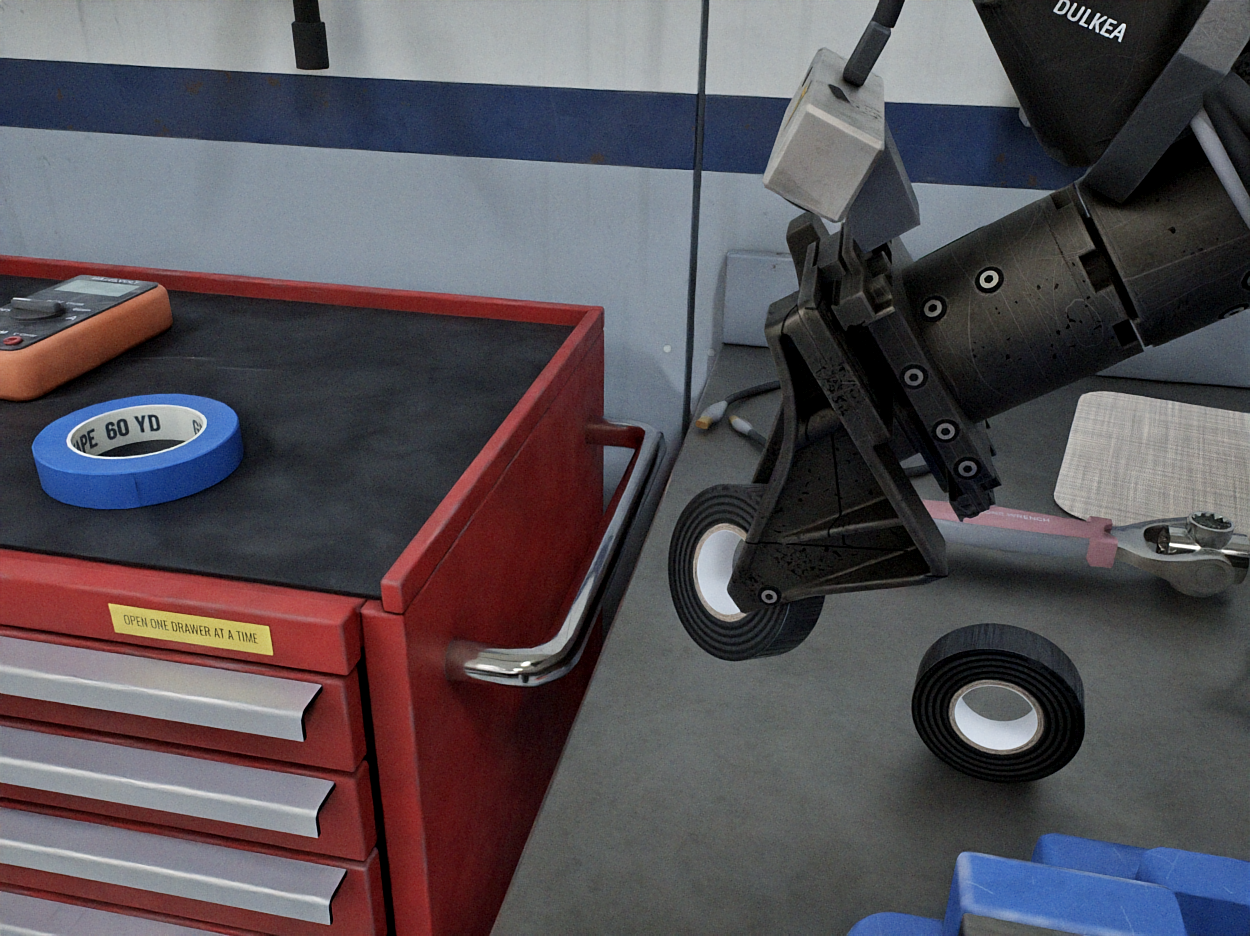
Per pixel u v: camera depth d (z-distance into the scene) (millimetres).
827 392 318
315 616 544
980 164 853
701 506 425
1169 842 437
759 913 402
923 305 336
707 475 716
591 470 954
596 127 904
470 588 654
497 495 687
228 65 948
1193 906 234
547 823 439
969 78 828
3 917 678
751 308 915
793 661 537
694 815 444
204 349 872
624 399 1009
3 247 1081
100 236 1052
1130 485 706
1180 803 456
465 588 645
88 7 952
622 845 430
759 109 870
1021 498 694
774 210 903
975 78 827
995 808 451
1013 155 845
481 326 931
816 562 372
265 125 965
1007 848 432
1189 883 239
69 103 997
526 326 933
